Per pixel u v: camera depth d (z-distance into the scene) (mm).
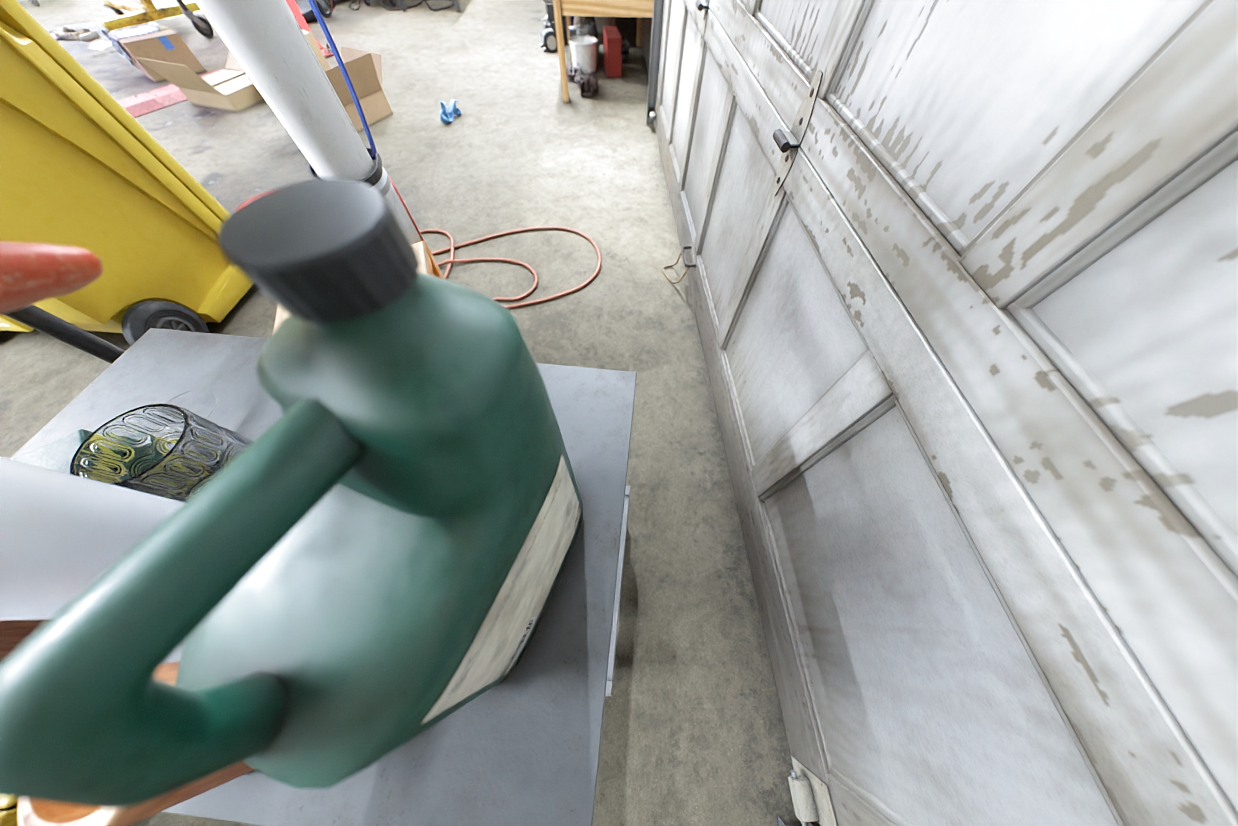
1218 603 201
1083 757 267
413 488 133
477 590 153
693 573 887
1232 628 197
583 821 251
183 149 1925
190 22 3059
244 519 98
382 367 116
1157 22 224
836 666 574
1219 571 202
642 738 724
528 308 1355
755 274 819
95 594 83
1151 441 232
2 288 132
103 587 84
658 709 749
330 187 103
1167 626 220
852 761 542
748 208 857
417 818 250
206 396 425
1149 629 228
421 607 142
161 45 2314
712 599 858
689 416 1123
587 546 346
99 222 972
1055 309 279
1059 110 273
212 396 425
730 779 696
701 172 1246
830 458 571
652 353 1253
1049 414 276
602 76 2617
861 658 515
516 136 2090
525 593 226
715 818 668
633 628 823
